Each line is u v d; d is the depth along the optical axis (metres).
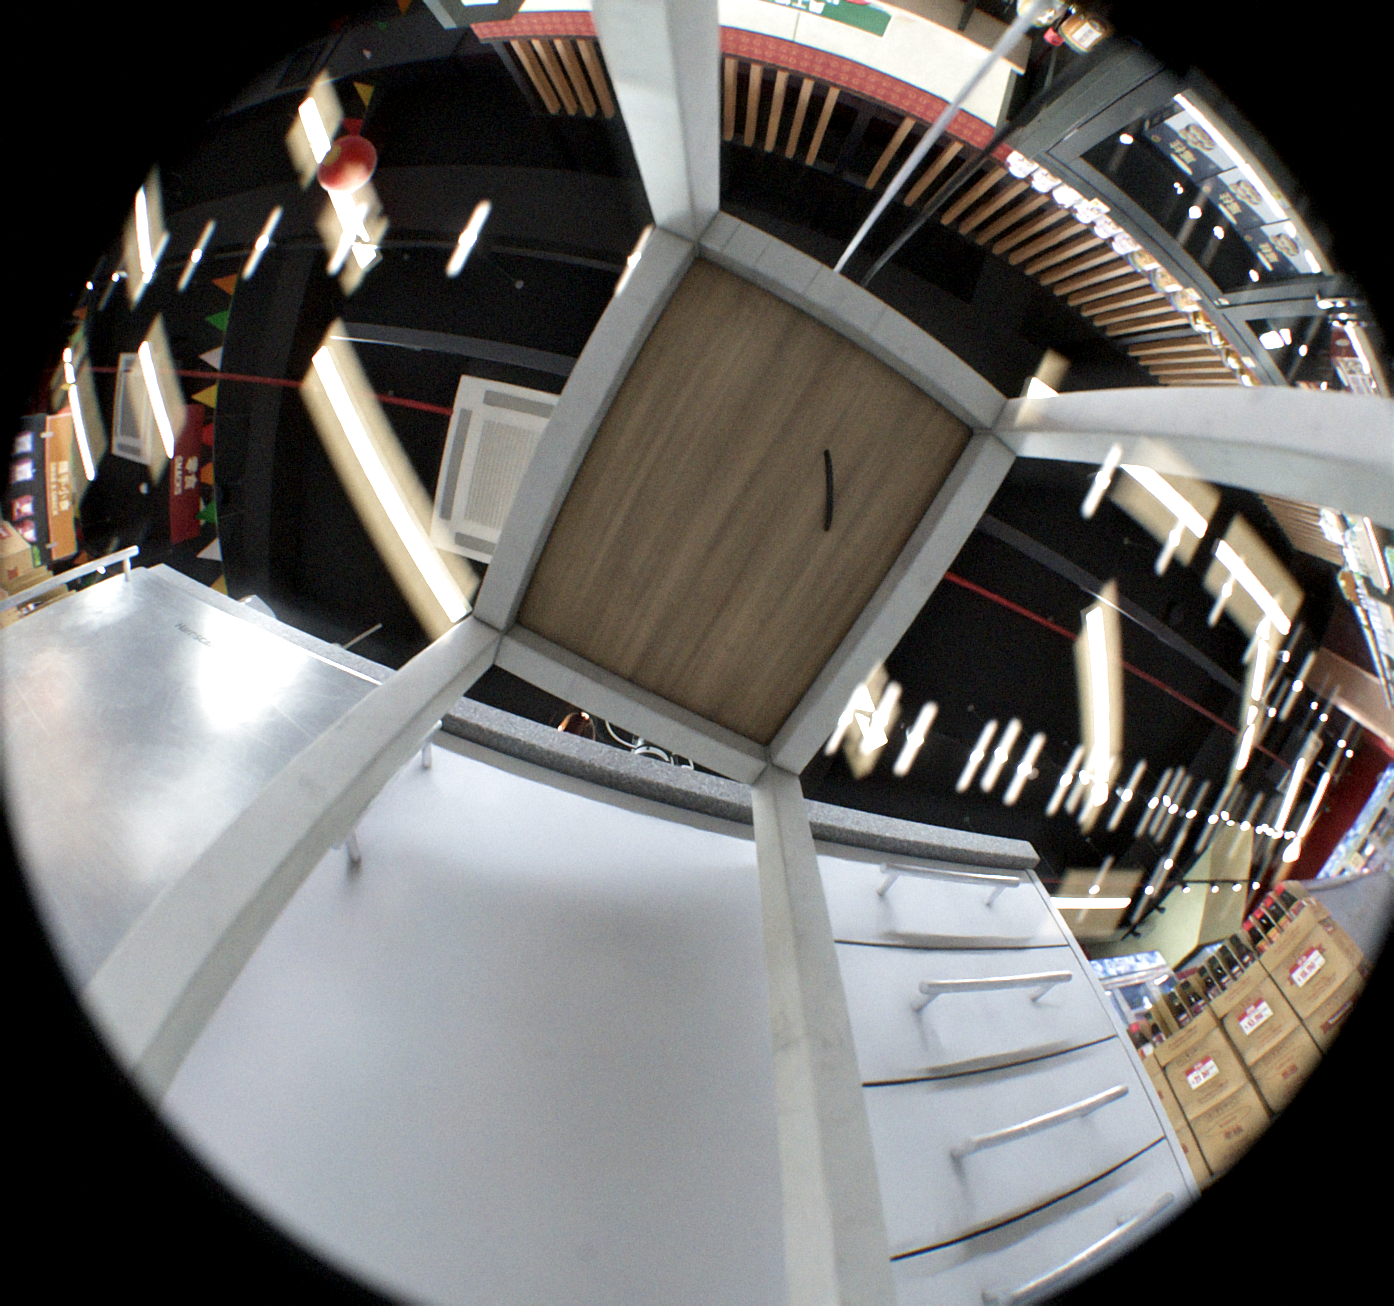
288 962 0.181
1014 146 0.503
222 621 0.360
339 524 2.668
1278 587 2.394
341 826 0.190
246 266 1.777
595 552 0.391
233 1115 0.081
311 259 1.677
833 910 0.403
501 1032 0.215
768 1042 0.264
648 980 0.288
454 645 0.332
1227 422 0.115
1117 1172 0.140
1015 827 3.725
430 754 0.387
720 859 0.426
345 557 2.763
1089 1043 0.279
